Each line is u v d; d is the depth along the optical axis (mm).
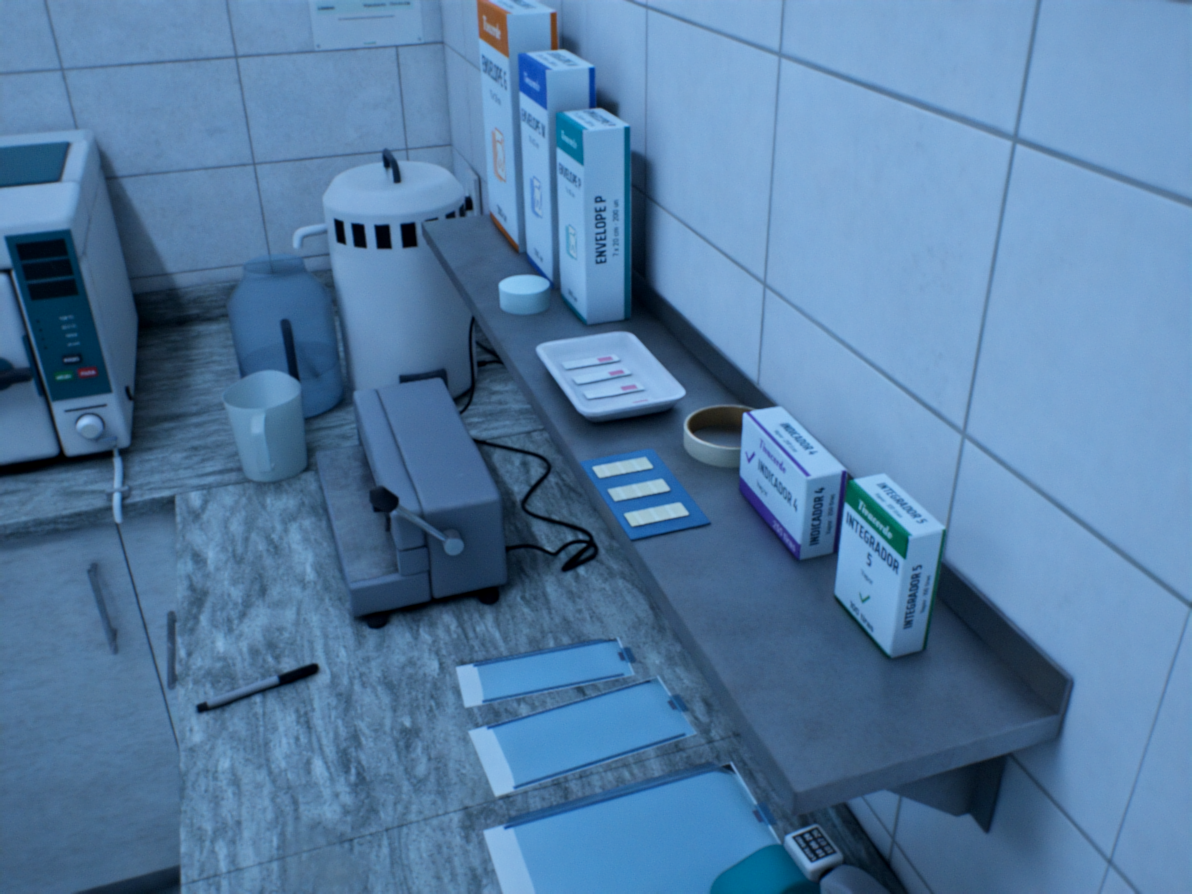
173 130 2057
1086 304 615
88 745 1812
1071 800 703
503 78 1375
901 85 744
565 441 1011
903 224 770
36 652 1702
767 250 976
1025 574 708
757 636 764
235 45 2024
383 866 1046
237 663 1304
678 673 1278
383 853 1059
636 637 1336
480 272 1397
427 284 1765
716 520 892
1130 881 663
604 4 1259
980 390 720
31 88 1948
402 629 1356
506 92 1372
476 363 1947
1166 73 537
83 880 1938
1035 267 649
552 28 1335
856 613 773
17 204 1580
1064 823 714
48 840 1874
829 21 816
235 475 1686
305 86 2097
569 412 1060
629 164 1170
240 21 2008
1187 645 587
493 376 1977
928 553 704
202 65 2021
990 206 679
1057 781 714
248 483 1664
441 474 1388
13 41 1906
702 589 812
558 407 1069
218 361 2050
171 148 2070
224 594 1423
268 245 2214
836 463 822
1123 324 591
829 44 821
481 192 2048
